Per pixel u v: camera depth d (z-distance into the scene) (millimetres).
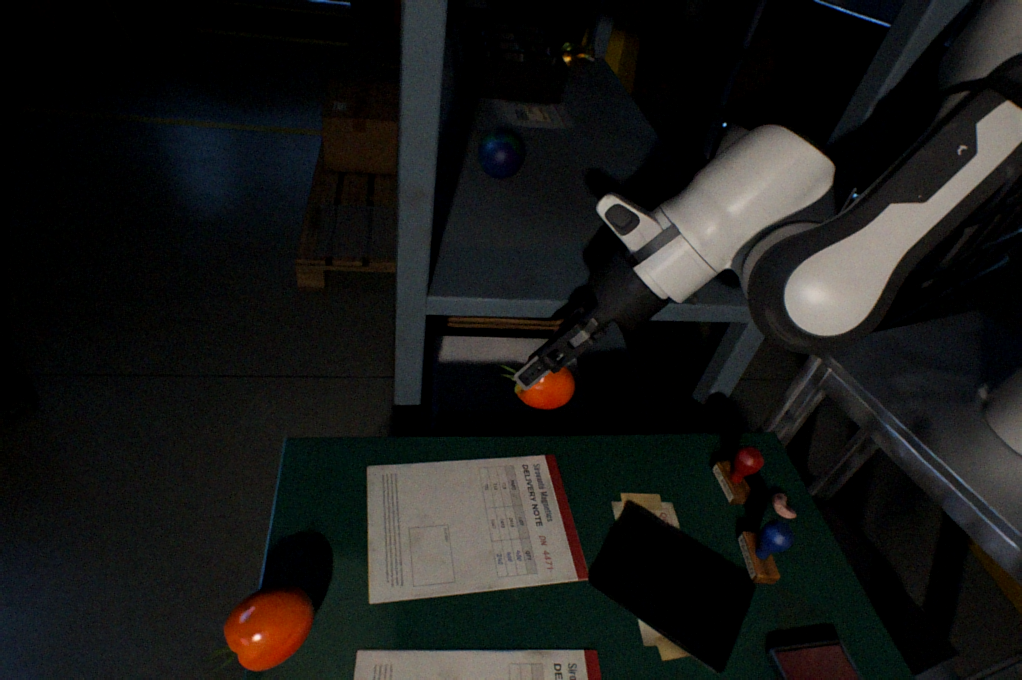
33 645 1132
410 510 601
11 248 1941
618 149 1025
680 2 4305
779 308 458
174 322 1797
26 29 3245
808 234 452
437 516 600
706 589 569
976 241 2131
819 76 1911
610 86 1255
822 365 907
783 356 2070
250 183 2425
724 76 4346
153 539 1308
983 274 2448
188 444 1495
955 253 2086
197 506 1378
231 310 1869
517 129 1029
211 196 2318
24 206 2112
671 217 546
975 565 1548
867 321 448
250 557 1308
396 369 738
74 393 1561
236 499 1404
